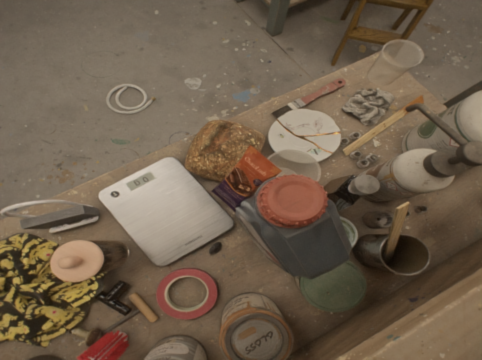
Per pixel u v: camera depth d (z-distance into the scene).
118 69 1.730
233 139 0.584
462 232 0.638
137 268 0.593
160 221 0.602
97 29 1.800
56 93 1.672
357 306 0.589
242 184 0.546
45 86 1.682
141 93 1.693
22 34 1.770
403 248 0.585
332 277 0.523
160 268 0.594
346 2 1.931
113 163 1.573
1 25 1.782
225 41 1.811
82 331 0.546
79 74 1.711
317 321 0.579
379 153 0.681
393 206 0.648
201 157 0.592
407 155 0.488
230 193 0.587
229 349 0.439
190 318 0.554
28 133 1.601
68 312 0.547
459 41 1.880
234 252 0.608
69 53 1.747
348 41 1.847
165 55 1.768
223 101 1.699
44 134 1.603
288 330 0.454
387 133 0.696
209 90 1.715
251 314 0.454
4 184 1.520
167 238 0.594
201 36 1.815
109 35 1.792
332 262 0.336
